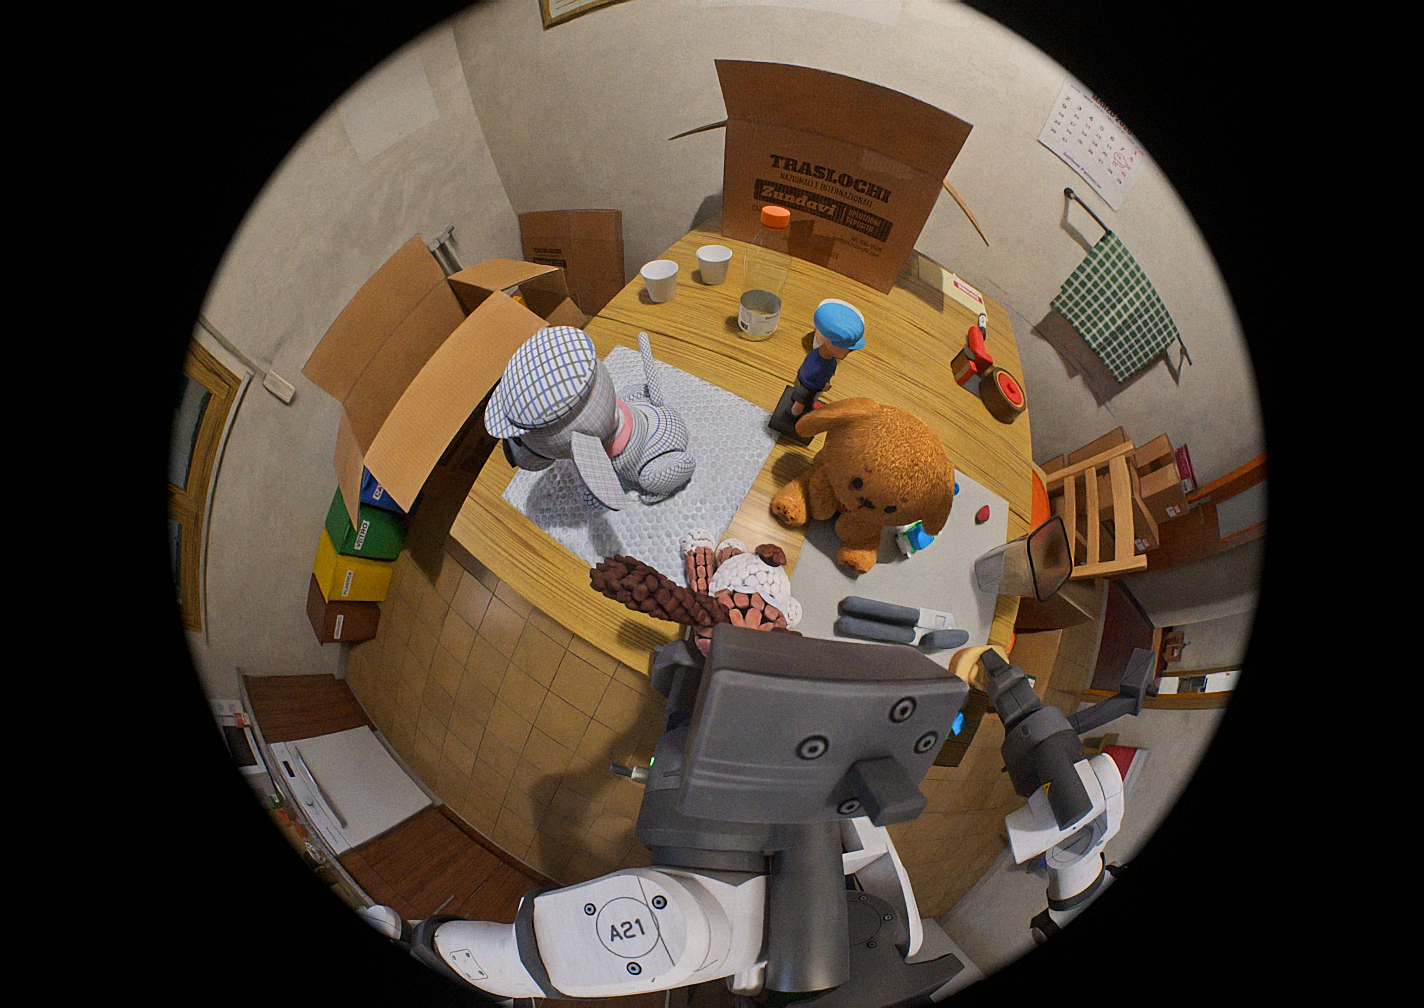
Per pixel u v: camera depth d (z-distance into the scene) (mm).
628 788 838
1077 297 352
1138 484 426
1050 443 879
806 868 65
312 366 249
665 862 77
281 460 389
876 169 290
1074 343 496
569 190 843
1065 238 271
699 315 483
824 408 292
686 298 496
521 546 369
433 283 473
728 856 79
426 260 408
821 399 439
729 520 383
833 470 286
